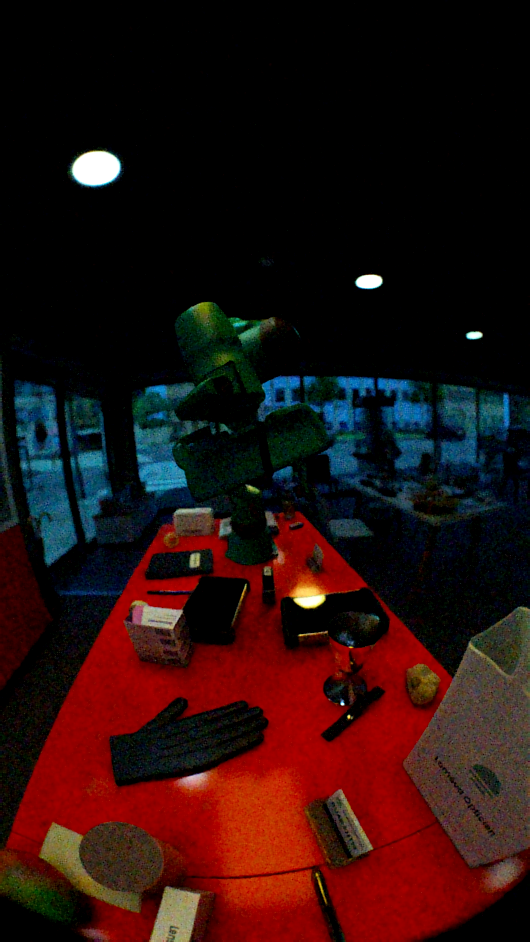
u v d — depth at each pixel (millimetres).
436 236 986
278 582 741
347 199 841
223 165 634
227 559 904
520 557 1972
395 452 2641
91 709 315
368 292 1880
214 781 221
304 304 2192
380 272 1534
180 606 644
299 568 810
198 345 326
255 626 561
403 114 272
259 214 991
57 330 1913
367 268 1502
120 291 1586
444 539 2721
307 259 1445
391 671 386
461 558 2246
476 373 4594
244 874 89
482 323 2090
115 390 4087
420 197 713
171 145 481
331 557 860
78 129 264
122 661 443
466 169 430
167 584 752
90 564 2716
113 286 1492
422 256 1230
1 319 1344
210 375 326
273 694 376
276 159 612
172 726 300
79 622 1717
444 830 93
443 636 1359
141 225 947
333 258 1416
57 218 686
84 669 404
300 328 2843
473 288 1461
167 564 839
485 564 2037
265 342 386
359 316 2427
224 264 1474
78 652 1399
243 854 117
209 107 324
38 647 1328
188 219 976
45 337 1966
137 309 1947
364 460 4204
